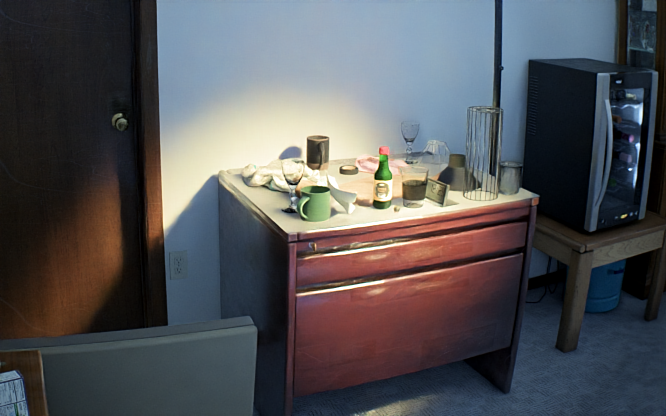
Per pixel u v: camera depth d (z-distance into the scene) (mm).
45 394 1047
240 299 2587
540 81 2973
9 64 2674
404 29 2936
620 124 2886
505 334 2389
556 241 2773
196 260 2858
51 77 2724
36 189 2775
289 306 2118
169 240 2815
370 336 2227
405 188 2245
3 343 1212
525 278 2353
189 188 2803
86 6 2717
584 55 3222
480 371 2597
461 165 2457
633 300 3065
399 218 2173
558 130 2870
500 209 2270
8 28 2652
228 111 2795
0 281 2790
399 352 2270
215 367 1296
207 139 2791
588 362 2572
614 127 2658
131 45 2786
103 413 1265
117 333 1268
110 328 2942
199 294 2884
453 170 2457
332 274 2151
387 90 2958
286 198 2399
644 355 2536
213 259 2876
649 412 2121
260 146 2851
